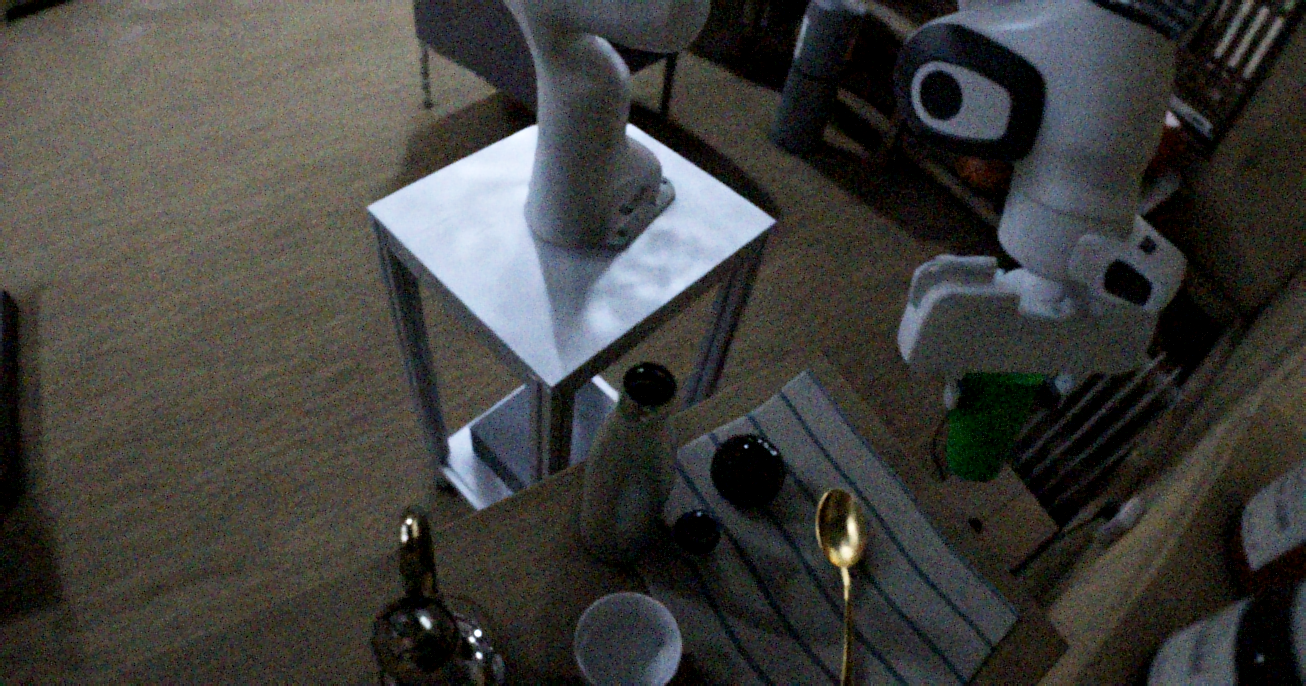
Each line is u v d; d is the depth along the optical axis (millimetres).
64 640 1143
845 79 2695
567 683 533
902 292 2122
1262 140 1648
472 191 941
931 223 2377
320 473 1512
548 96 752
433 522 1476
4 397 1415
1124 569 881
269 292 1839
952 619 596
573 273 860
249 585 1314
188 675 484
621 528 531
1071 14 324
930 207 2440
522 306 817
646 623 567
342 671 513
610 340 798
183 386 1604
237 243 1946
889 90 2691
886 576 622
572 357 777
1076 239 376
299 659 513
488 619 562
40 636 1133
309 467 1518
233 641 512
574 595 585
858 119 2778
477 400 1698
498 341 793
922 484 695
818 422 733
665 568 610
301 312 1807
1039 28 345
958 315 447
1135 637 232
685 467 681
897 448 722
